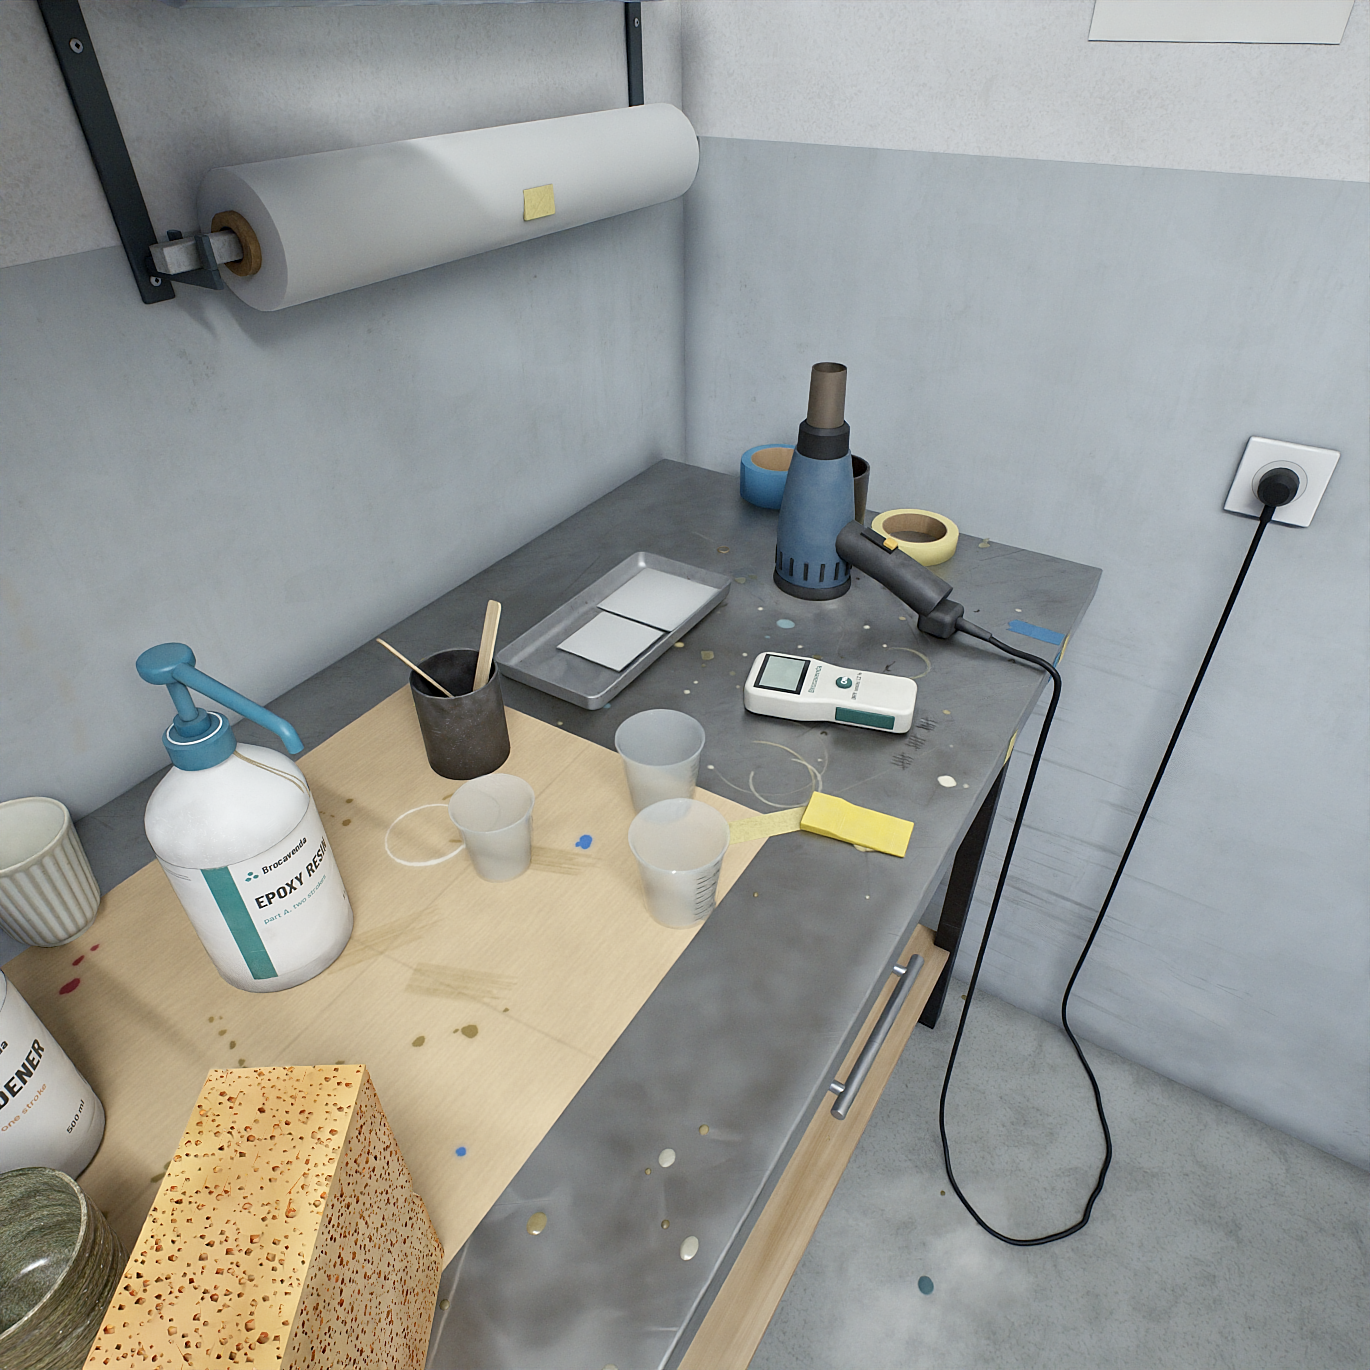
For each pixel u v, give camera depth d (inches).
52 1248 18.48
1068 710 49.72
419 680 30.57
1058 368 41.00
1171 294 37.24
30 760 27.85
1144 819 50.69
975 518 46.85
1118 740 49.03
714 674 35.81
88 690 28.67
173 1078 22.51
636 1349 17.96
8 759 27.29
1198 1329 48.58
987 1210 53.40
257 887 22.08
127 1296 12.21
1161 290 37.35
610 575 40.59
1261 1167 55.25
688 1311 18.48
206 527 30.26
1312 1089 54.06
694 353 50.75
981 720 33.44
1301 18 31.08
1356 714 41.80
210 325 28.23
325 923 24.26
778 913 26.47
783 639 37.72
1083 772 51.24
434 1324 18.32
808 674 33.77
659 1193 20.30
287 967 23.89
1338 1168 55.18
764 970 24.92
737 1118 21.64
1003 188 38.50
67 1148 20.06
